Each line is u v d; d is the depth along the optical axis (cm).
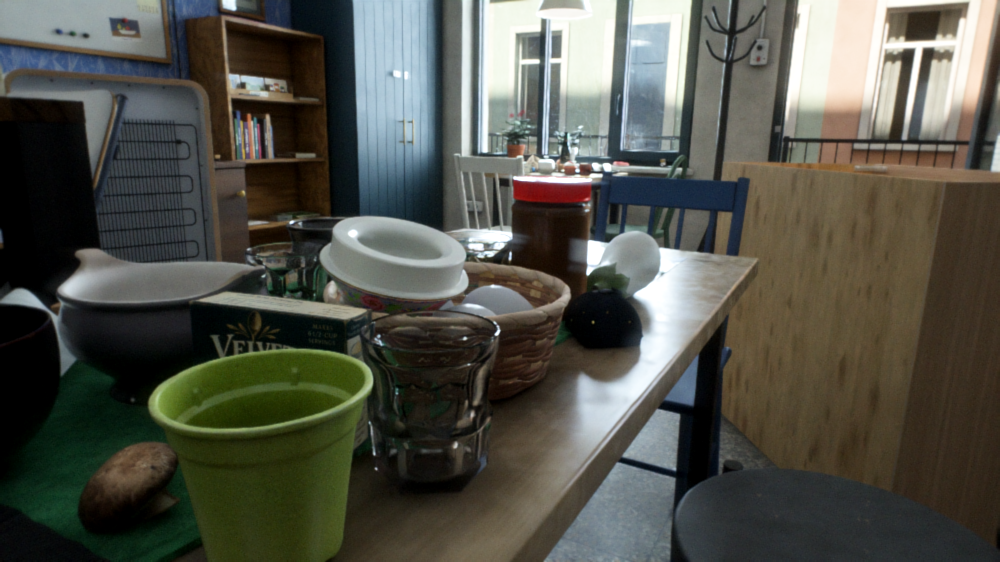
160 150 207.9
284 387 32.8
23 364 32.4
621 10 387.6
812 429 170.4
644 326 68.0
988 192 127.4
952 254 129.7
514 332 44.6
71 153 91.0
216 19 311.4
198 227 220.3
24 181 86.4
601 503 166.9
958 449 140.6
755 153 354.8
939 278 130.6
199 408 30.1
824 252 164.8
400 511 33.7
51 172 89.0
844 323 156.9
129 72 301.8
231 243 315.3
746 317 205.7
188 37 323.5
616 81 397.2
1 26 254.7
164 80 201.5
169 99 207.1
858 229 151.7
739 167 210.0
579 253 66.2
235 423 31.7
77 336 41.5
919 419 137.8
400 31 395.5
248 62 356.1
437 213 456.4
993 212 128.5
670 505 166.7
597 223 168.5
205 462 25.1
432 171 444.5
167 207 211.0
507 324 43.7
